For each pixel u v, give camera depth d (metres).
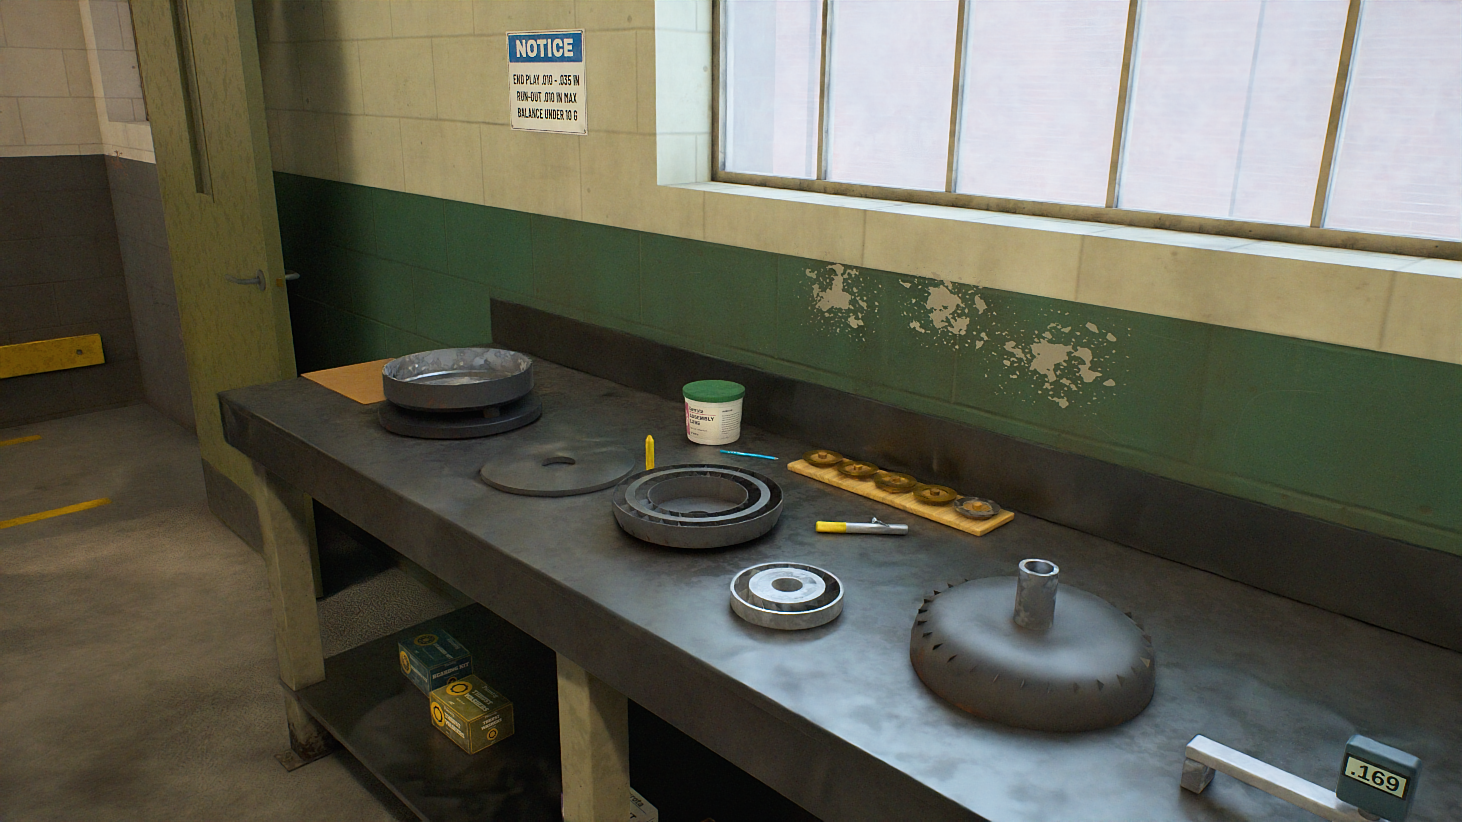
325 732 2.482
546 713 2.333
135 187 4.569
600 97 2.228
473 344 2.814
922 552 1.529
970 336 1.698
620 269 2.301
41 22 4.512
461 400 1.966
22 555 3.505
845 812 1.105
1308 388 1.351
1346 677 1.219
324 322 3.464
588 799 1.550
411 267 2.967
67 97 4.640
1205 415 1.453
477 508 1.658
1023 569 1.195
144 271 4.729
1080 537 1.590
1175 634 1.310
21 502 3.937
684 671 1.256
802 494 1.738
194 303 3.470
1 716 2.626
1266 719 1.135
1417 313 1.248
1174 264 1.440
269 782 2.398
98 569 3.415
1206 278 1.413
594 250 2.353
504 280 2.641
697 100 2.185
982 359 1.691
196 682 2.788
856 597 1.390
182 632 3.038
